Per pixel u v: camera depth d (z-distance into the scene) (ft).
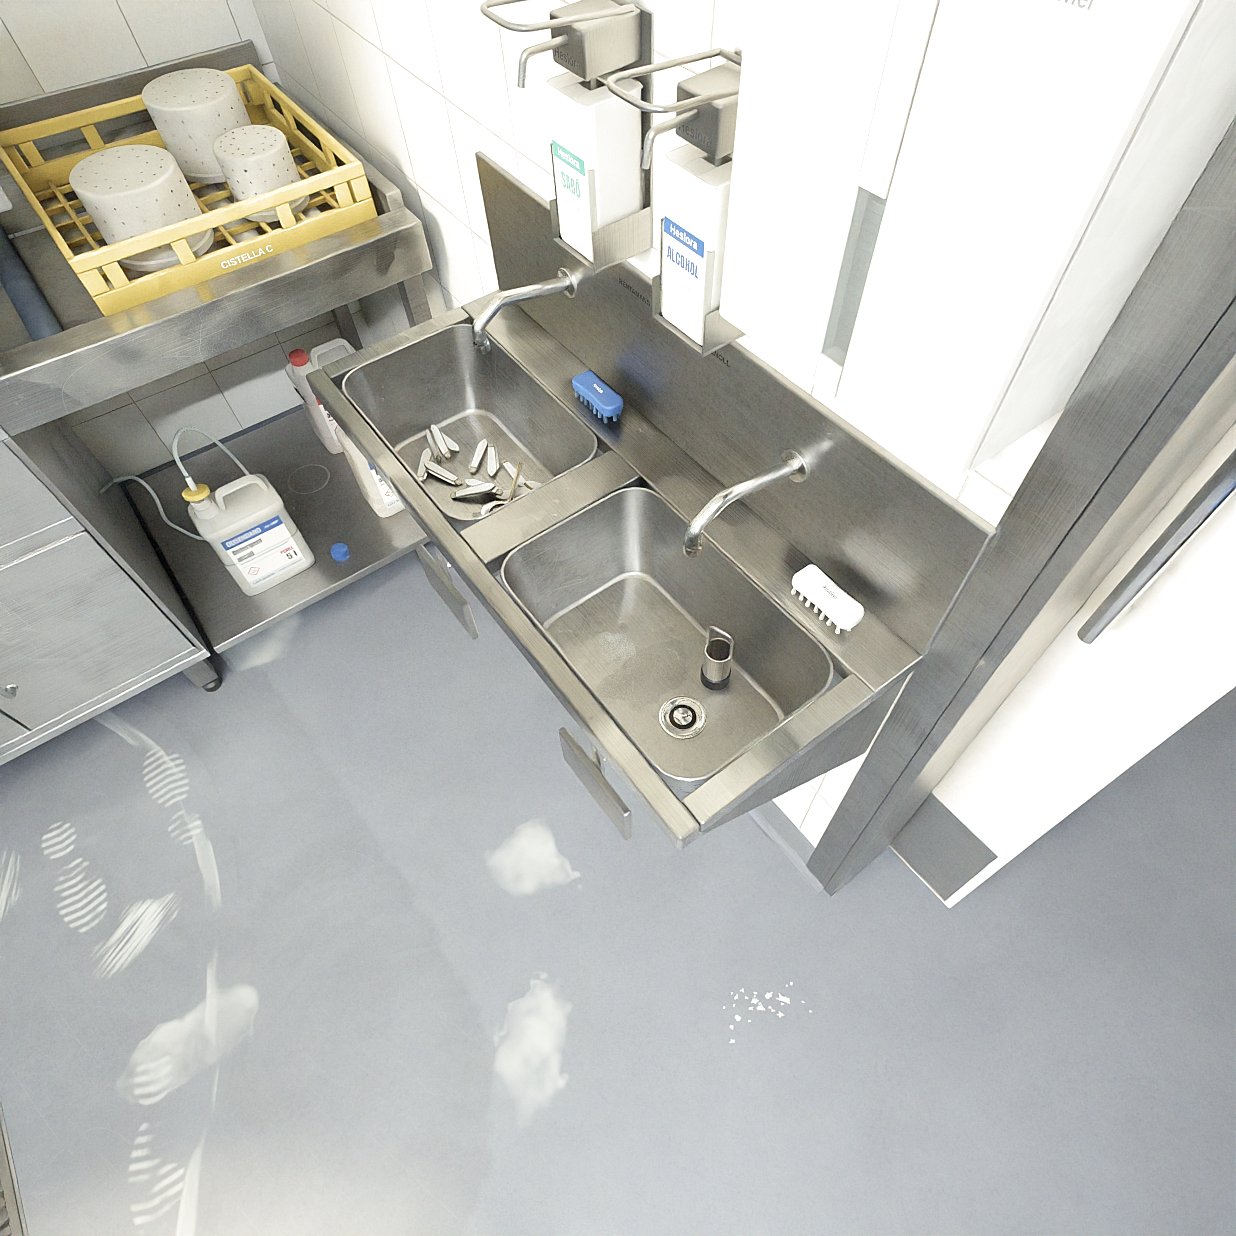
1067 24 1.256
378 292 6.645
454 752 5.933
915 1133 4.509
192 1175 4.533
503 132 3.633
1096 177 1.333
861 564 3.015
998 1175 4.398
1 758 5.437
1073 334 1.735
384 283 4.774
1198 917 5.111
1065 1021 4.800
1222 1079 4.626
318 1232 4.364
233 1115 4.682
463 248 4.692
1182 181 1.539
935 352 1.757
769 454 3.135
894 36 1.486
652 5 2.505
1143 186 1.452
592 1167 4.467
